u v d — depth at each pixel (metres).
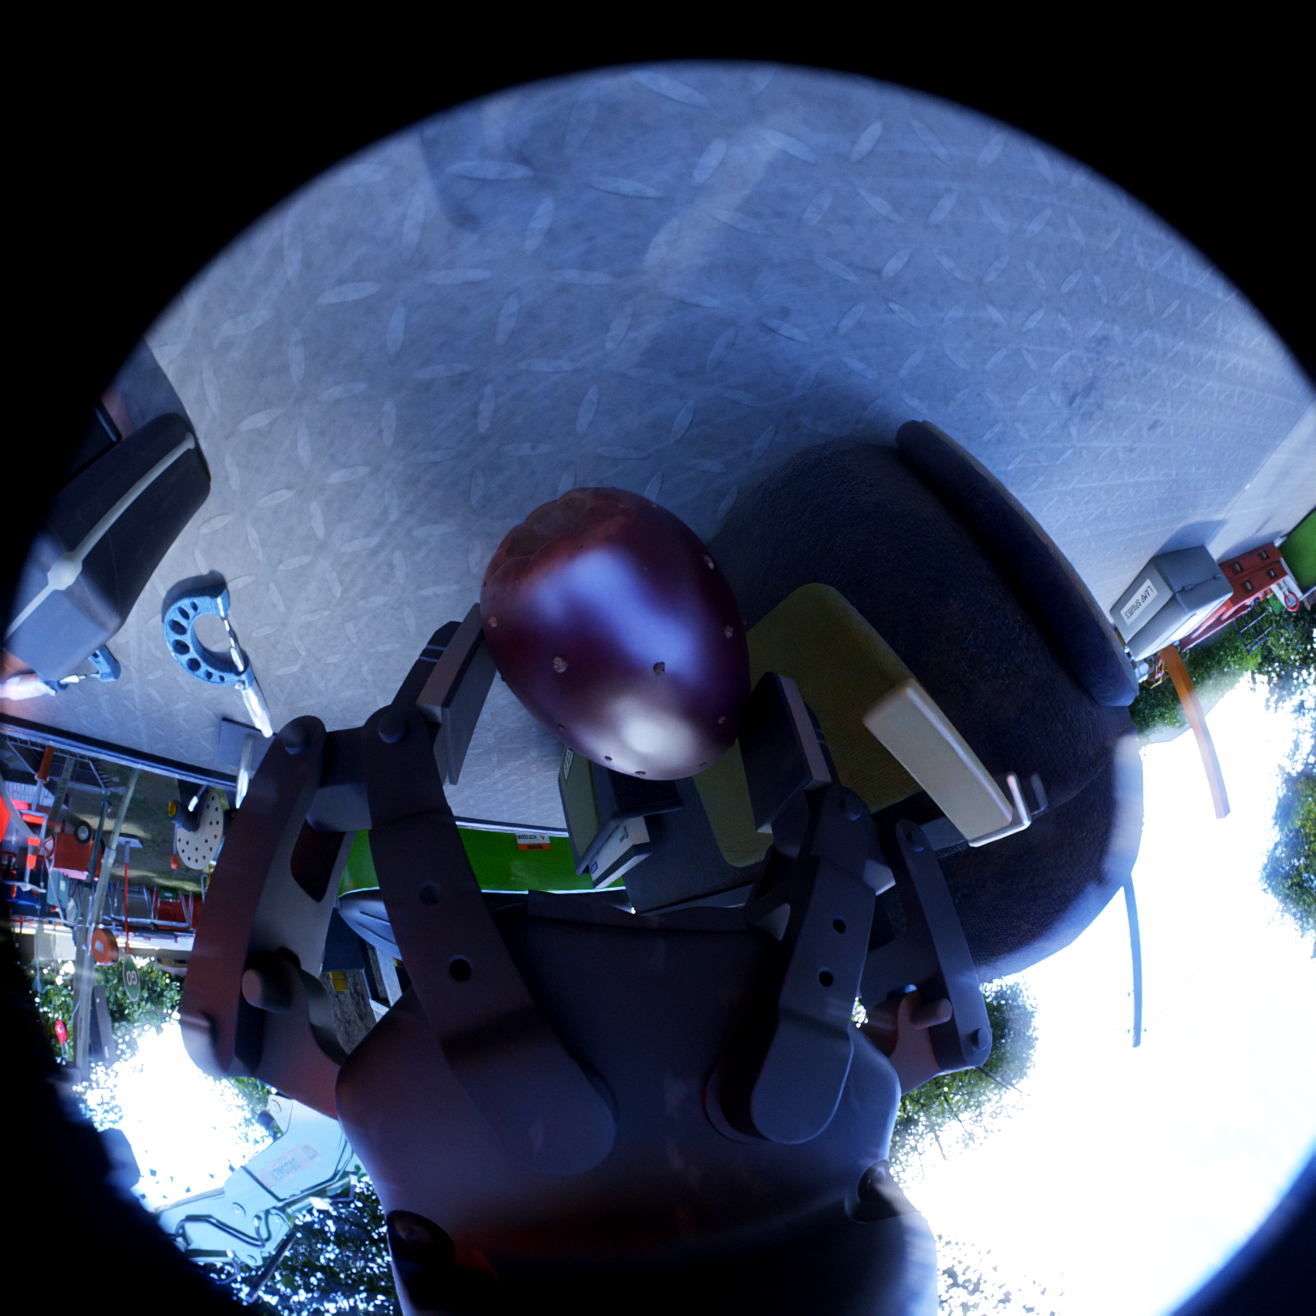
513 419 0.112
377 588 0.160
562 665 0.062
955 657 0.112
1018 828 0.080
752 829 0.187
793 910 0.060
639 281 0.062
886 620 0.127
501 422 0.110
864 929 0.057
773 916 0.069
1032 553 0.090
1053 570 0.086
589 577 0.055
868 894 0.062
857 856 0.074
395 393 0.069
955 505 0.122
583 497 0.060
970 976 0.065
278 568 0.101
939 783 0.085
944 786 0.085
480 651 0.072
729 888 0.234
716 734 0.092
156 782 0.664
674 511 0.197
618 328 0.084
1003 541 0.099
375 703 0.246
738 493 0.195
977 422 0.143
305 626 0.146
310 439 0.059
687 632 0.067
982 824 0.084
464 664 0.066
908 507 0.125
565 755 0.381
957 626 0.111
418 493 0.123
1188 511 0.160
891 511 0.127
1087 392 0.085
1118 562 0.302
